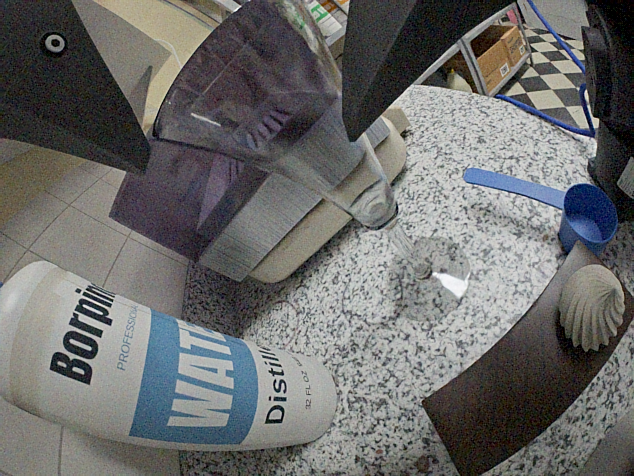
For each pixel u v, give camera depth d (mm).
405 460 103
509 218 116
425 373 126
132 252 278
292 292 265
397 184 213
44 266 71
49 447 71
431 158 190
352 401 155
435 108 206
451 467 80
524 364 59
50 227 185
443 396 82
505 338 71
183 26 662
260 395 118
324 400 152
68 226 210
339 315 203
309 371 161
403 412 123
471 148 156
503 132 130
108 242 253
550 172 90
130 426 71
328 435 153
